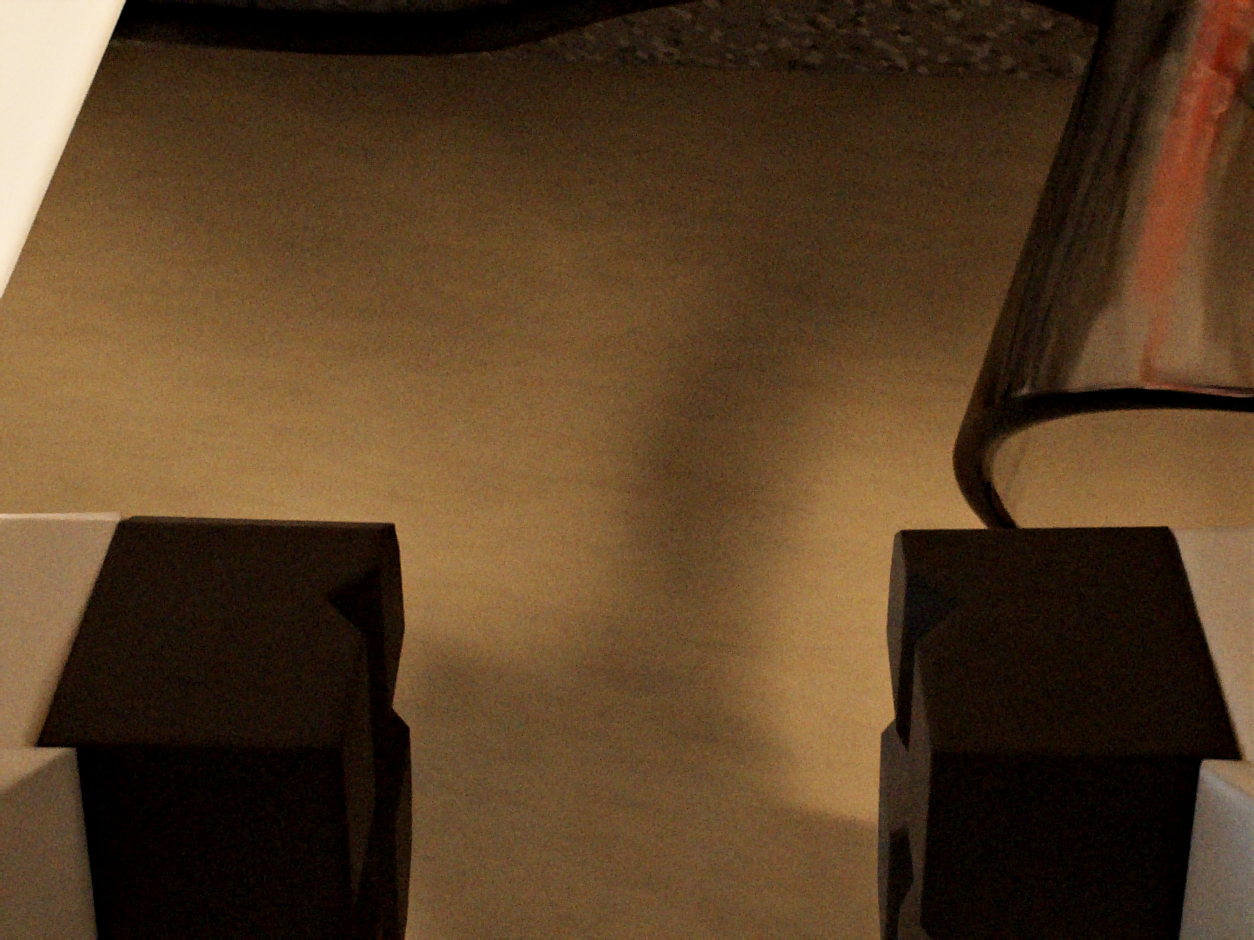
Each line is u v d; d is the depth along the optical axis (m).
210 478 0.502
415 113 0.513
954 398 0.425
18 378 0.541
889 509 0.423
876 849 0.401
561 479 0.459
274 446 0.497
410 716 0.456
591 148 0.486
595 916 0.421
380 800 0.098
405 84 0.517
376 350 0.493
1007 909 0.086
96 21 0.301
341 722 0.084
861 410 0.433
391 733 0.102
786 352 0.445
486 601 0.457
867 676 0.413
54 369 0.537
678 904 0.414
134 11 0.508
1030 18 0.400
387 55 0.496
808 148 0.460
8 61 0.291
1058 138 0.434
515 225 0.488
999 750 0.083
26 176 0.295
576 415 0.463
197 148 0.541
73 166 0.559
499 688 0.448
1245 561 0.093
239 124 0.537
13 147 0.293
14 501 0.527
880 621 0.416
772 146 0.464
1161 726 0.084
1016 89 0.442
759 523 0.435
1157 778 0.083
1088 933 0.086
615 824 0.426
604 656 0.440
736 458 0.442
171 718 0.084
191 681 0.086
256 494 0.495
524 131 0.496
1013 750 0.083
